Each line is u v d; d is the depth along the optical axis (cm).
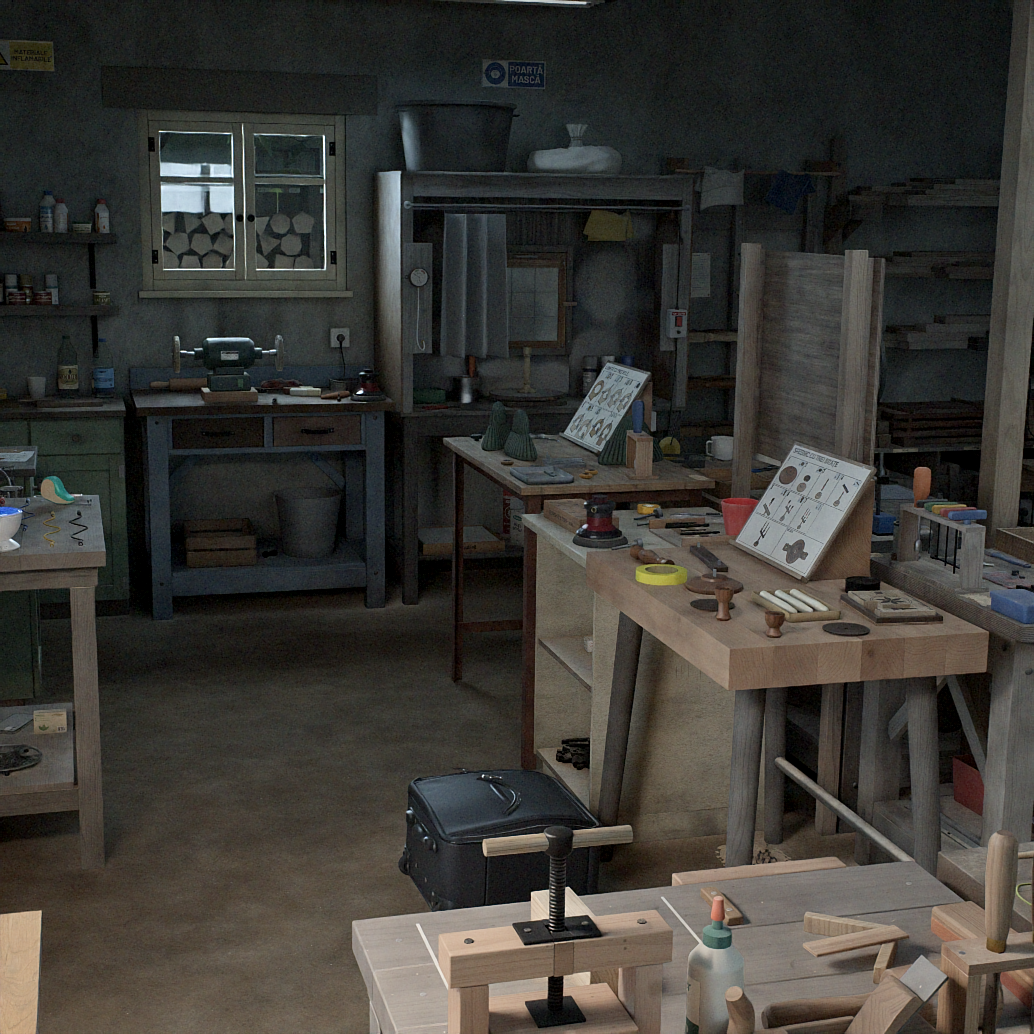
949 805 418.3
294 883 412.5
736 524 445.8
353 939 196.6
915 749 353.1
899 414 753.9
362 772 493.0
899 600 358.3
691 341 737.5
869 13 766.1
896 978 162.3
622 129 744.2
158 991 355.7
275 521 735.4
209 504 725.6
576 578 480.0
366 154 714.6
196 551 702.1
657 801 440.8
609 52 735.5
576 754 473.1
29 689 534.9
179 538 724.9
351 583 686.8
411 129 674.6
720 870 213.6
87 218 687.8
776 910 201.6
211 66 689.6
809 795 479.1
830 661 334.4
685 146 754.0
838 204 772.5
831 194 774.1
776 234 775.0
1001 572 398.8
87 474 654.4
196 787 478.7
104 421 651.4
